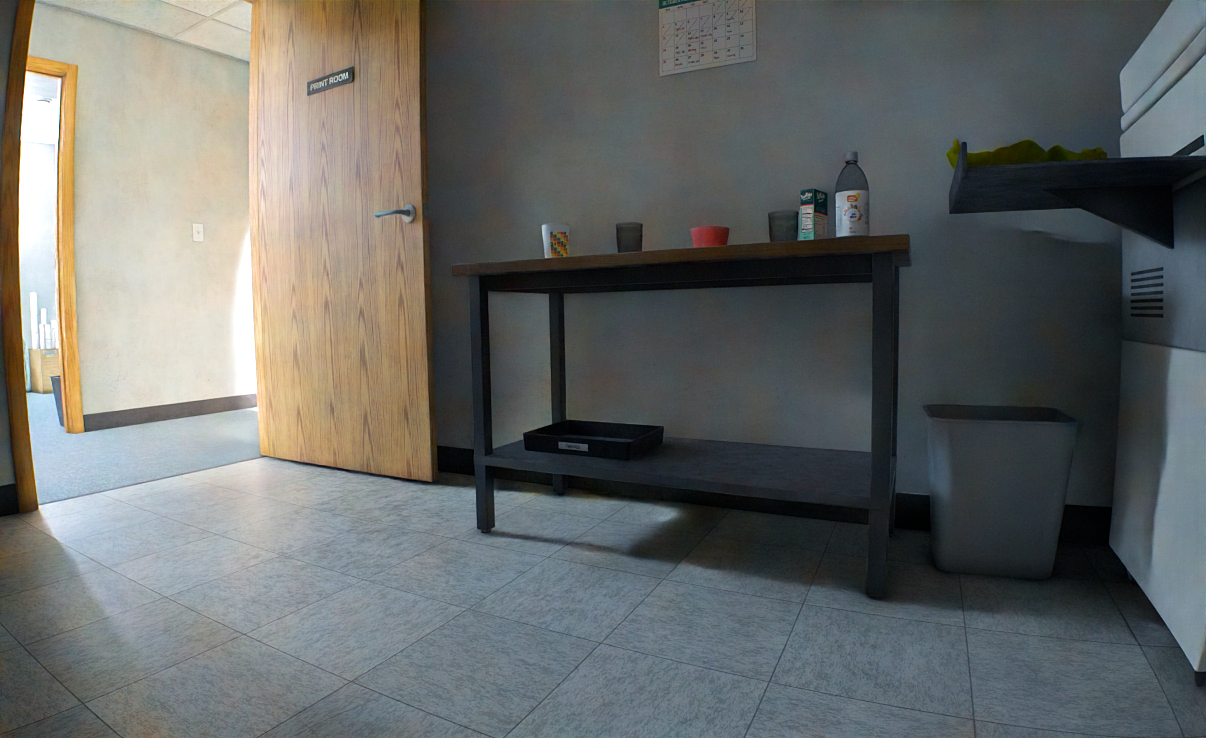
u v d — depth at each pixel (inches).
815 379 68.21
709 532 65.71
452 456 92.91
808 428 68.89
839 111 65.11
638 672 39.73
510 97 84.18
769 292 69.90
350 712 35.16
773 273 51.04
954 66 59.53
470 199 88.40
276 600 49.99
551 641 43.91
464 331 90.47
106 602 47.64
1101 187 39.30
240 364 163.28
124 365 136.09
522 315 85.58
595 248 79.69
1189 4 30.29
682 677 39.00
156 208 141.80
